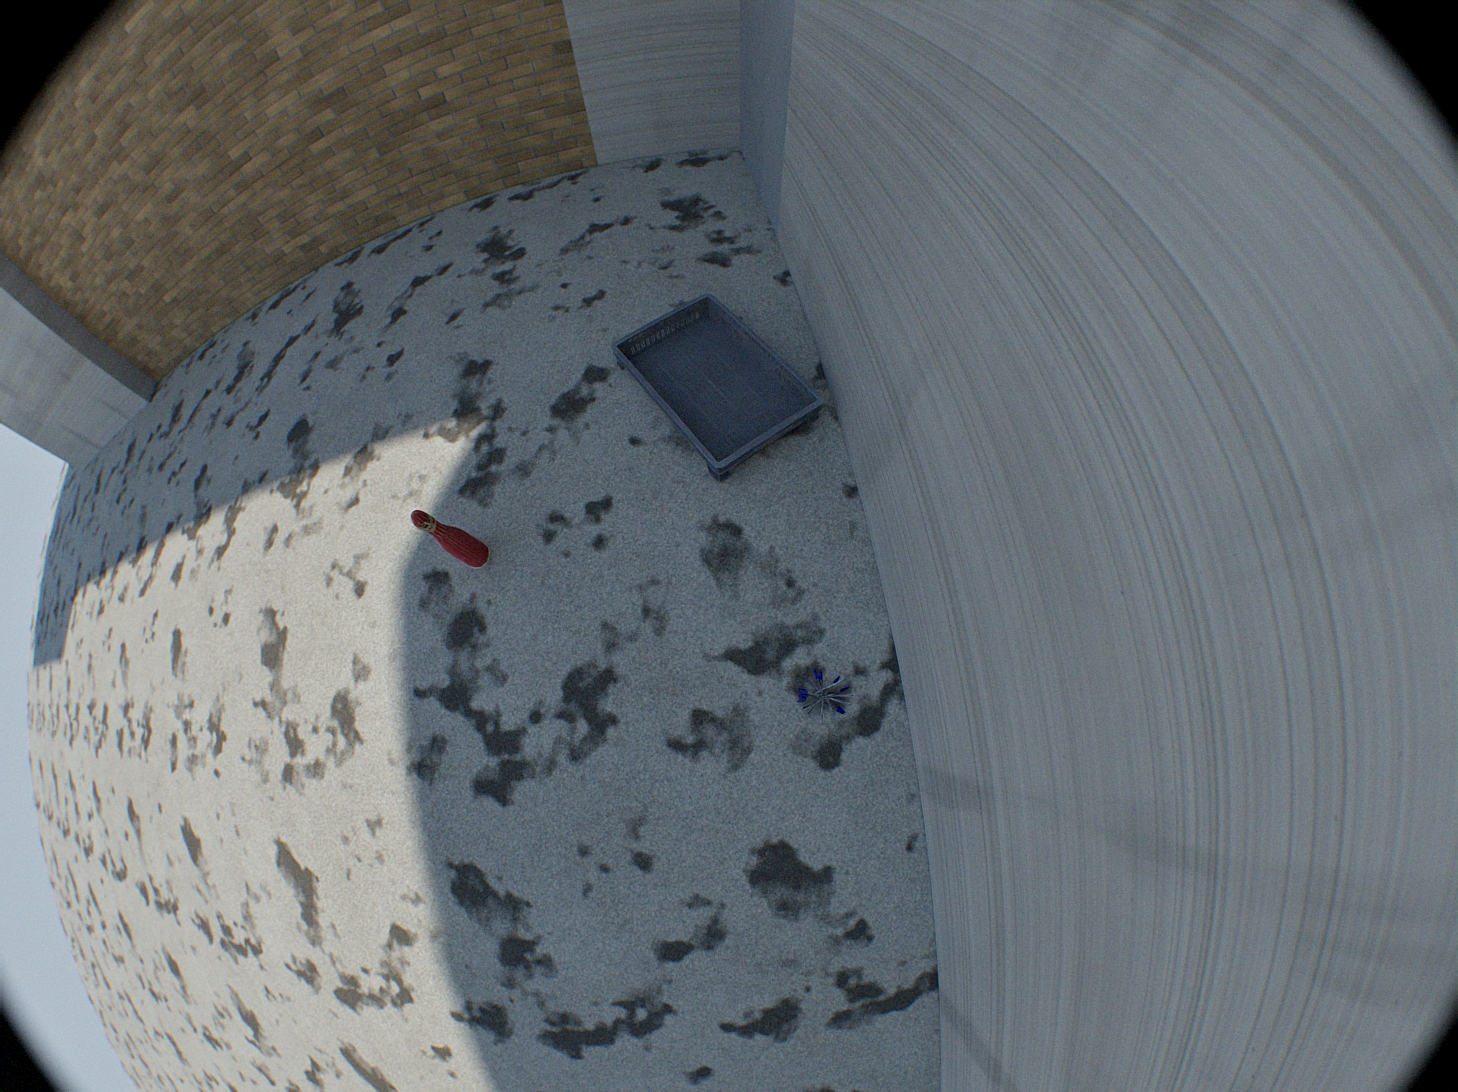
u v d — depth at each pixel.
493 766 1.189
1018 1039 0.560
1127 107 0.199
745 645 1.275
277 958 0.936
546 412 1.463
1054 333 0.457
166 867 0.958
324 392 1.542
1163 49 0.115
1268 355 0.191
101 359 1.101
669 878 1.118
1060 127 0.294
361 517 1.383
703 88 1.525
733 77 1.477
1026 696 0.658
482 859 1.118
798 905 1.096
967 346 0.660
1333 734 0.158
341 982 0.950
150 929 0.806
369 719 1.213
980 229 0.522
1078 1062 0.371
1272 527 0.226
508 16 0.919
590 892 1.104
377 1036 0.896
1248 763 0.249
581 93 1.434
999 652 0.733
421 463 1.428
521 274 1.652
